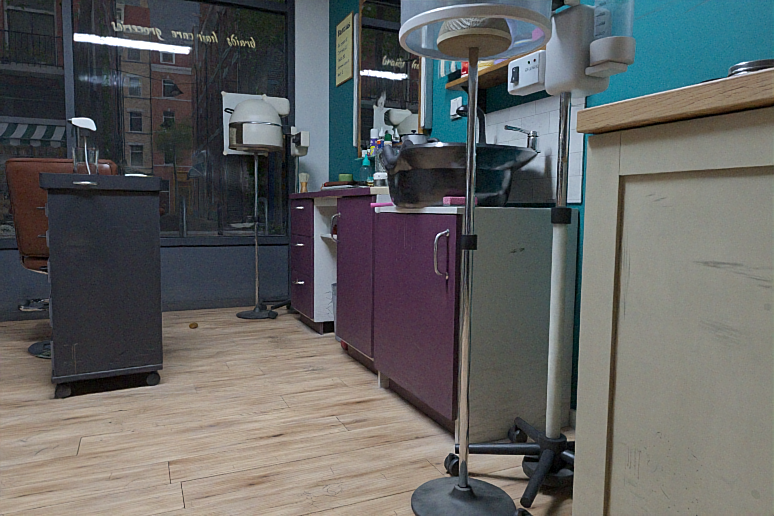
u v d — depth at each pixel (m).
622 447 0.873
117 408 1.912
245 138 3.337
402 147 1.721
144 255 2.091
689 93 0.722
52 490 1.356
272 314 3.469
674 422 0.786
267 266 3.967
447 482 1.384
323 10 3.945
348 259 2.440
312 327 3.196
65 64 3.335
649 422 0.825
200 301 3.774
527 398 1.719
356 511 1.278
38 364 2.429
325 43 3.971
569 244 1.740
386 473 1.463
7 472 1.444
